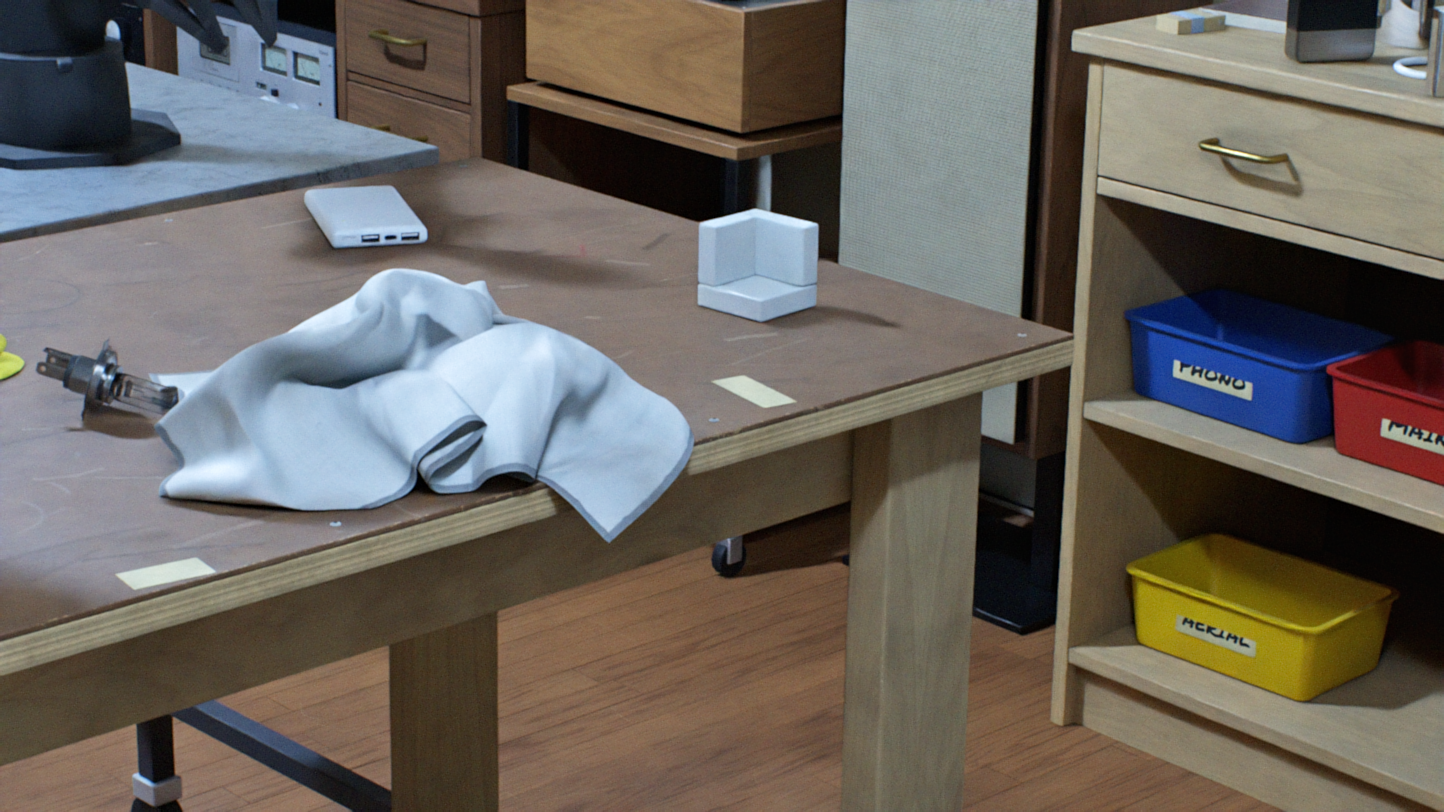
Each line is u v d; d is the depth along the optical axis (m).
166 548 1.519
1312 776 3.149
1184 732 3.275
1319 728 3.157
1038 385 3.524
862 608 1.936
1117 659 3.327
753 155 3.652
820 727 3.374
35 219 2.231
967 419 1.928
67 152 2.403
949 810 2.019
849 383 1.809
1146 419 3.207
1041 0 3.383
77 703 1.542
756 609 3.712
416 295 1.692
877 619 1.927
